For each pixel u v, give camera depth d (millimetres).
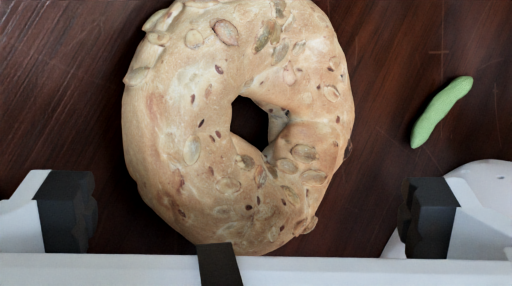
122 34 183
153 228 199
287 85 194
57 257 101
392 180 271
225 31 169
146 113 167
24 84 168
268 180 198
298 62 195
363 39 248
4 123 166
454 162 298
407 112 271
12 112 167
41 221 137
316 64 197
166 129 168
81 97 178
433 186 144
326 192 246
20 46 166
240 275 93
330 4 234
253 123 219
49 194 136
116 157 188
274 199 192
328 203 248
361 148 255
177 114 167
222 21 170
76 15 174
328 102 204
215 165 175
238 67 176
